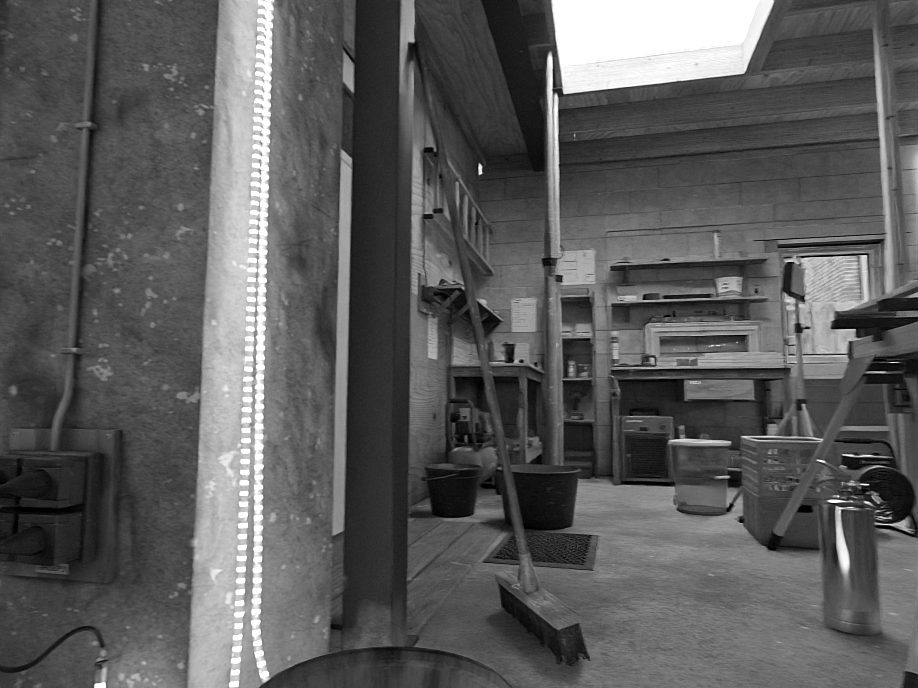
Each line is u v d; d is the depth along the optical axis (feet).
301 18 4.256
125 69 3.426
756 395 16.086
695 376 14.597
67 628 3.161
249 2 3.624
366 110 4.934
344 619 4.564
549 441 11.255
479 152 17.781
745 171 16.695
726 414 16.210
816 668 4.490
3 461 3.015
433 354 13.167
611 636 5.093
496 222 18.206
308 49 4.344
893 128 10.269
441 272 13.962
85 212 3.394
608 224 17.427
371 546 4.570
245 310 3.514
